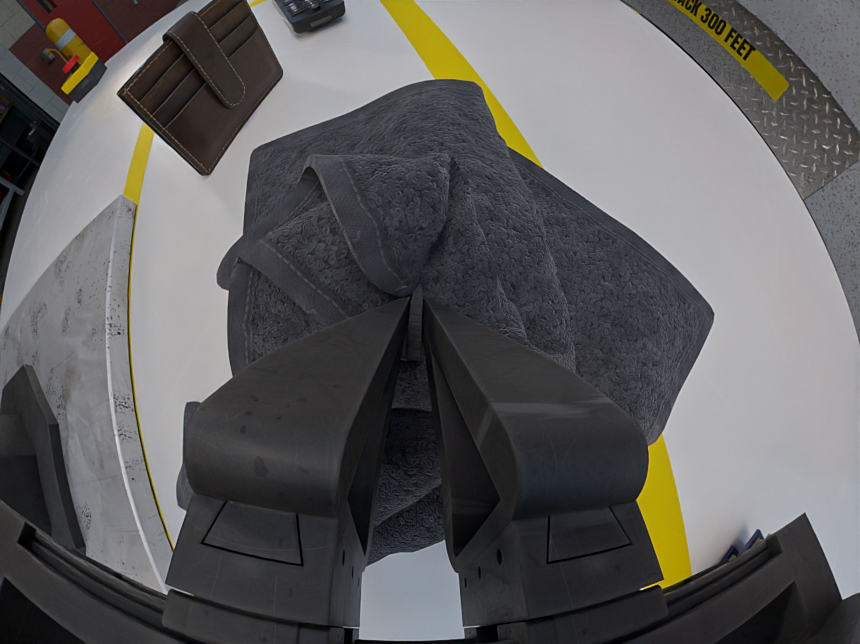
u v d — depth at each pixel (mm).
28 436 102
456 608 104
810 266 124
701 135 147
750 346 118
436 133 130
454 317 81
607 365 112
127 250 148
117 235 139
